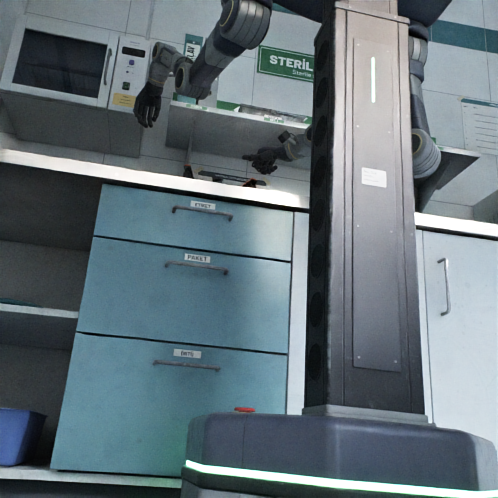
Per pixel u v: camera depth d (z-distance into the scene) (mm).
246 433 764
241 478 743
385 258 884
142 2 2473
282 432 735
